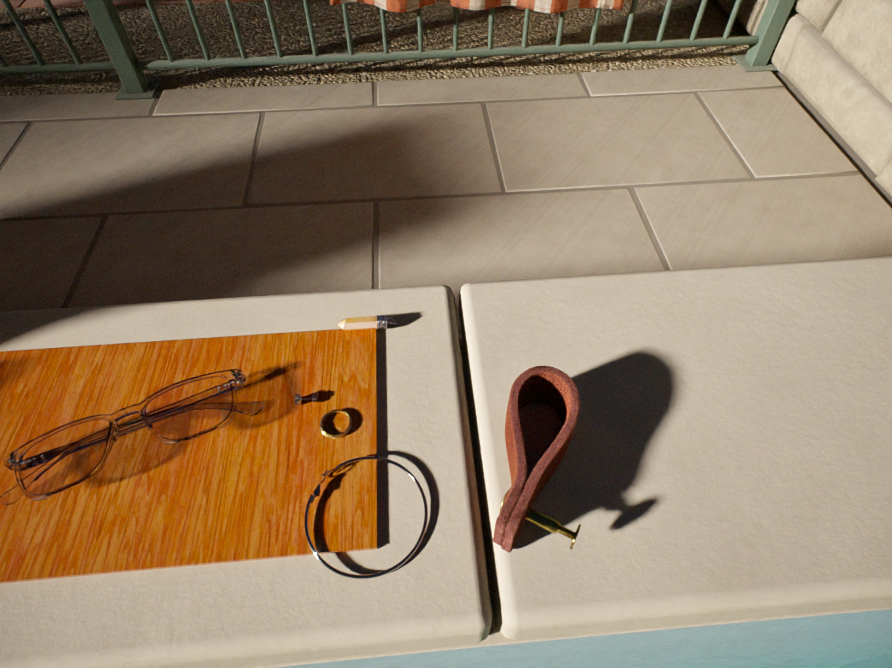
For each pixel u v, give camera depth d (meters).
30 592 0.305
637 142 1.476
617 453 0.354
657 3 2.010
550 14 1.957
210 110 1.570
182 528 0.323
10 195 1.337
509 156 1.437
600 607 0.300
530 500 0.301
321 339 0.407
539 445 0.358
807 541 0.321
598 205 1.318
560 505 0.333
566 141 1.479
